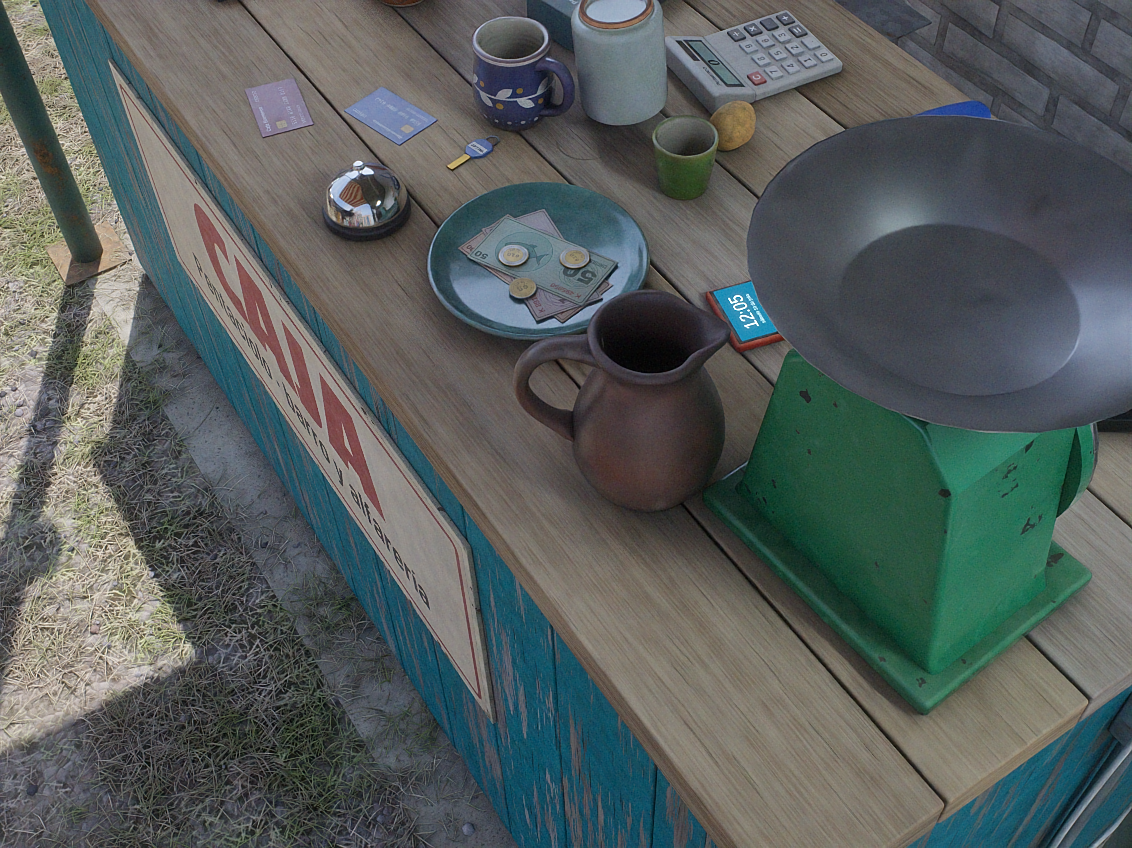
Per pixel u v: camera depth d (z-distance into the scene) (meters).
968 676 0.932
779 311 0.761
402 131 1.353
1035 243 0.844
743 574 1.018
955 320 0.809
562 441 1.097
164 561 2.112
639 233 1.224
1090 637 0.970
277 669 1.978
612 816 1.230
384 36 1.459
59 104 2.846
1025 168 0.851
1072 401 0.727
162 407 2.312
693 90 1.371
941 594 0.871
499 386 1.136
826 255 0.832
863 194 0.854
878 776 0.907
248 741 1.913
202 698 1.958
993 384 0.777
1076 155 0.840
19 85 2.221
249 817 1.841
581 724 1.172
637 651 0.972
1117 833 0.358
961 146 0.861
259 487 2.198
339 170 1.257
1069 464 0.885
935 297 0.822
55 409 2.318
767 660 0.965
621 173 1.305
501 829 1.819
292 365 1.565
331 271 1.230
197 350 2.350
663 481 0.982
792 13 1.466
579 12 1.262
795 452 0.927
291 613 2.038
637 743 1.044
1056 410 0.717
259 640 2.017
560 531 1.040
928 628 0.899
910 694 0.924
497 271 1.213
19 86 2.222
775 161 1.311
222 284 1.739
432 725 1.920
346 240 1.255
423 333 1.177
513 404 1.123
